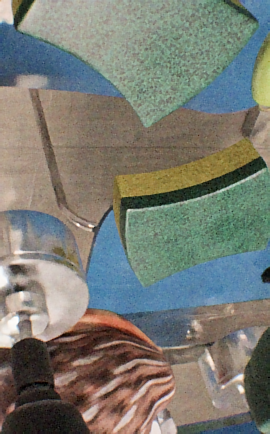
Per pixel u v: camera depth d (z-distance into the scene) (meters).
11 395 0.339
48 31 0.216
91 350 0.367
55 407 0.247
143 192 0.304
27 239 0.295
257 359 0.084
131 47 0.230
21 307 0.292
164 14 0.223
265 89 0.275
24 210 0.311
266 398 0.081
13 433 0.238
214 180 0.306
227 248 0.337
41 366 0.273
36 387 0.266
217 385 0.447
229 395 0.454
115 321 0.388
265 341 0.084
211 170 0.312
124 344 0.381
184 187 0.306
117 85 0.241
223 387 0.442
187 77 0.247
